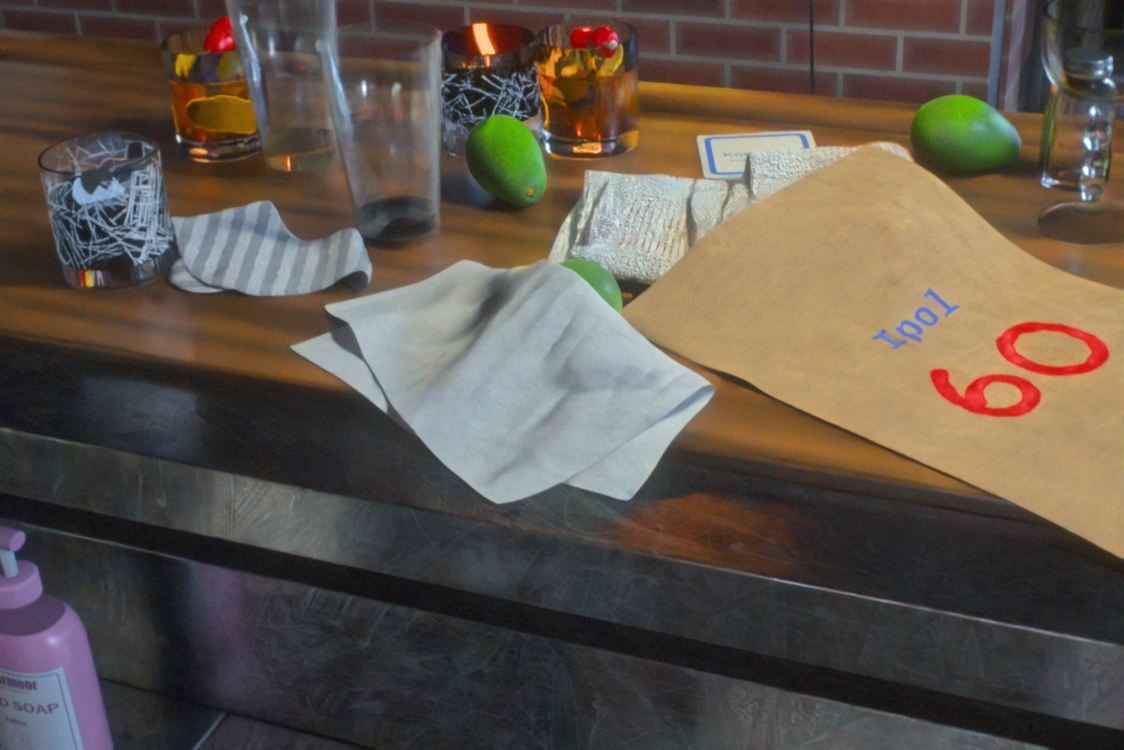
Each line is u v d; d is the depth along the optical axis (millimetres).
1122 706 759
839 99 1365
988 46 2789
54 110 1494
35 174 1352
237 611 1096
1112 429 906
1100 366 969
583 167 1299
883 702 928
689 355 1008
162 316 1101
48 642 1031
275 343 1057
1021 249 1098
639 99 1412
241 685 1131
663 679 974
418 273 1140
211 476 927
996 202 1194
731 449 912
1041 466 877
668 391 942
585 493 902
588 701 1007
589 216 1183
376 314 1057
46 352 1087
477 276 1083
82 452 960
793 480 901
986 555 831
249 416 999
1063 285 1063
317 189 1288
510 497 900
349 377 1008
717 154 1302
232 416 1000
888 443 905
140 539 1116
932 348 1000
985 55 2798
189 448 969
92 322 1099
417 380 992
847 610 796
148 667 1162
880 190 1094
